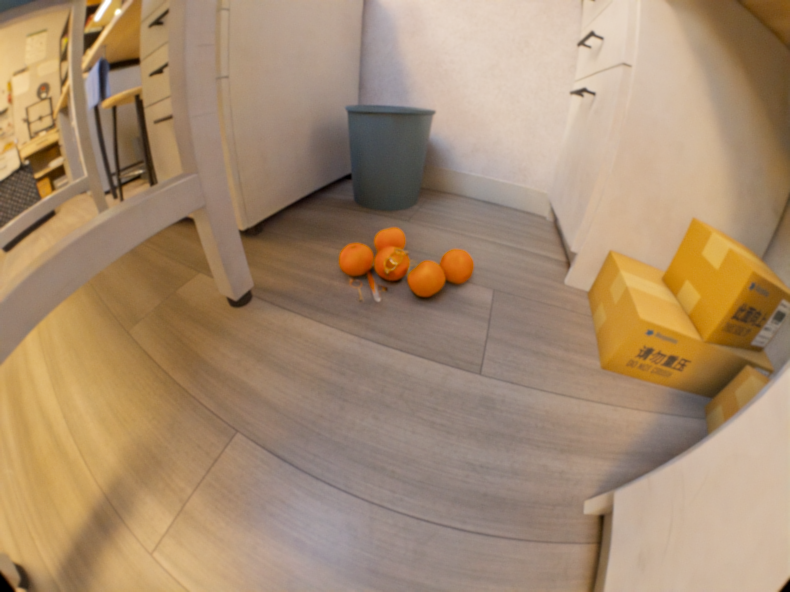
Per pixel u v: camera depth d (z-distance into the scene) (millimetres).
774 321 148
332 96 656
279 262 497
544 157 705
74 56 207
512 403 293
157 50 320
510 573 136
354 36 618
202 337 335
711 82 163
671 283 316
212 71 208
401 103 763
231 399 268
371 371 325
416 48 640
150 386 253
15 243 503
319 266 494
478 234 641
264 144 505
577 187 475
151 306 367
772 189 164
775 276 154
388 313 409
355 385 307
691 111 217
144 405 229
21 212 601
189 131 221
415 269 421
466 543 167
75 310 316
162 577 81
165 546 111
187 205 252
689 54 161
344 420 269
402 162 632
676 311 275
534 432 260
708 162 243
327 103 649
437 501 203
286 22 390
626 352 295
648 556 61
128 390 237
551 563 136
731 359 202
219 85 346
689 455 83
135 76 804
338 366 326
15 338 69
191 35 157
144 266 458
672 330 245
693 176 273
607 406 277
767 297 143
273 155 543
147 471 168
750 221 229
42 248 499
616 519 114
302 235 586
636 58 222
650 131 279
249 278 391
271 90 456
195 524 144
